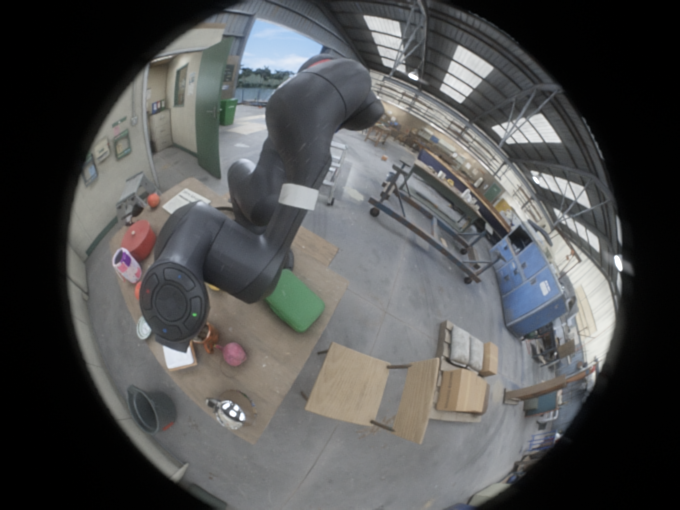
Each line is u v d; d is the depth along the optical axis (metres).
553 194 4.232
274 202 0.329
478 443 0.781
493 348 1.396
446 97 5.814
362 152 4.305
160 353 0.273
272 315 0.535
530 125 2.259
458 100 5.247
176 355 0.294
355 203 2.449
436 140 8.801
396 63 2.402
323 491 0.405
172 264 0.092
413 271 2.045
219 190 1.691
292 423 0.771
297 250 0.725
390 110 8.624
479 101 3.935
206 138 1.356
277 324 0.524
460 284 2.316
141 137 0.546
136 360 0.425
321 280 0.684
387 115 8.992
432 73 4.109
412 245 2.362
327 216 2.057
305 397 0.770
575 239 3.789
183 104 1.094
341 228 2.018
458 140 7.441
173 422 0.317
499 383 1.432
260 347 0.459
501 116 3.630
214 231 0.153
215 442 0.436
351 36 3.061
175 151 1.845
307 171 0.187
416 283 1.944
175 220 0.119
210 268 0.155
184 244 0.113
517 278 2.429
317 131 0.161
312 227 1.863
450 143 8.441
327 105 0.144
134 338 0.504
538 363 2.158
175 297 0.091
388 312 1.577
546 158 2.901
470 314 2.016
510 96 1.884
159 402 0.324
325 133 0.169
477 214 2.504
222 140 2.511
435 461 0.675
